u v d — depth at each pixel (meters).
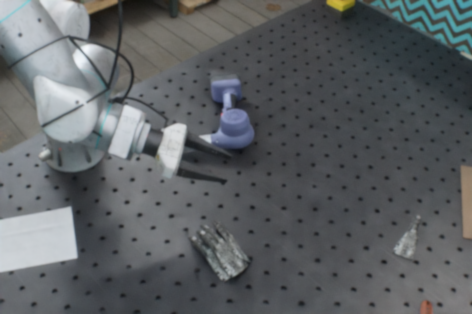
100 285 1.174
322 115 1.569
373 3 2.009
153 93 1.629
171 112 1.571
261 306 1.145
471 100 1.631
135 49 3.347
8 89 3.076
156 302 1.149
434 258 1.230
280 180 1.394
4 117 2.906
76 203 1.333
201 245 1.226
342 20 1.929
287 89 1.649
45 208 1.320
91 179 1.389
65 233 1.269
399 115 1.575
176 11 3.576
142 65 3.232
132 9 3.680
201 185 1.380
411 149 1.478
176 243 1.256
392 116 1.571
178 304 1.146
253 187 1.377
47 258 1.218
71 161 1.394
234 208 1.330
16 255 1.221
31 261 1.211
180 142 1.152
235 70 1.711
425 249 1.247
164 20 3.580
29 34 0.881
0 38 0.878
